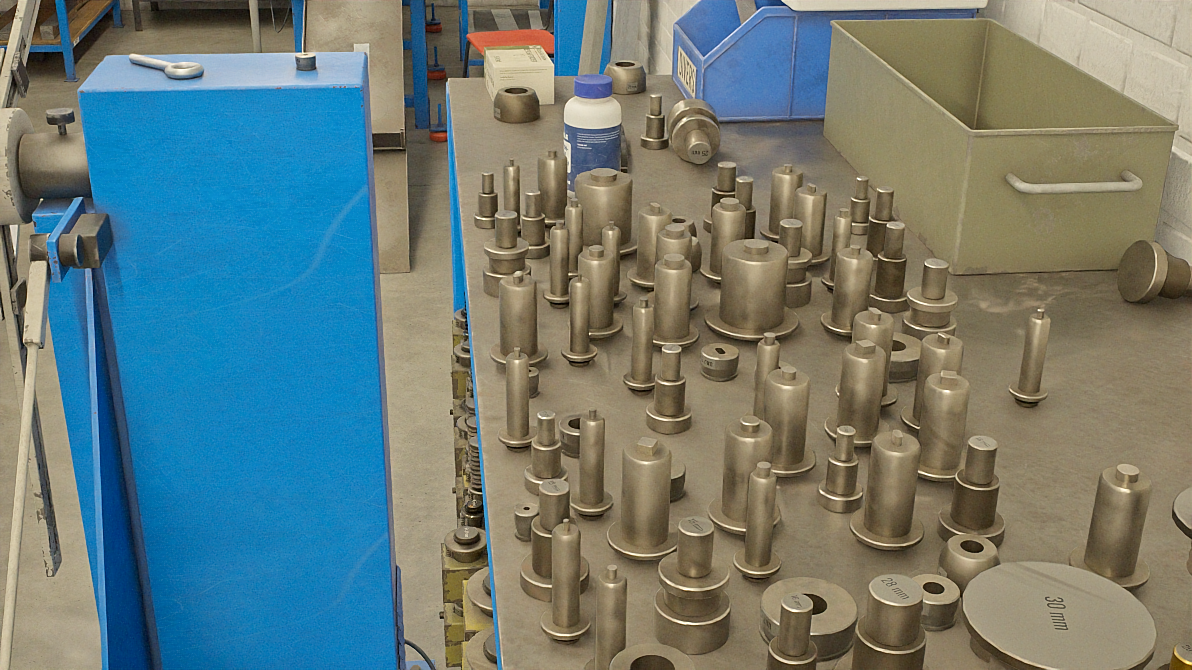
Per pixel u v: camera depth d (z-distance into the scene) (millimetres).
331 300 2087
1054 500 937
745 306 1145
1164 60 1373
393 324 4428
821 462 979
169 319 2069
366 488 2228
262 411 2150
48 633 2964
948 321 1144
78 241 1875
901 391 1081
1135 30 1432
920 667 729
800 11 1698
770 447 870
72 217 1939
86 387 2130
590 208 1305
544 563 822
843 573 856
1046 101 1524
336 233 2044
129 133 1947
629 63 1891
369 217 2041
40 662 2876
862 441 983
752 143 1672
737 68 1721
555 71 5627
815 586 808
